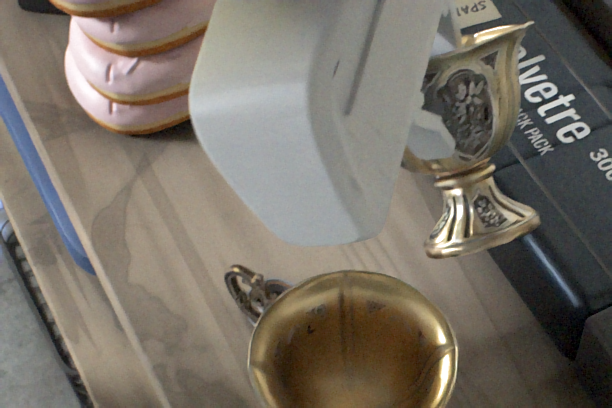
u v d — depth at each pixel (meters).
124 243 0.750
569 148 0.739
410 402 0.654
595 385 0.699
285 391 0.640
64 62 0.823
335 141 0.445
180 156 0.788
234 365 0.711
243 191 0.466
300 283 0.640
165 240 0.753
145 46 0.734
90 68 0.747
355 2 0.451
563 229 0.707
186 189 0.774
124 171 0.778
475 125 0.572
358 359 0.669
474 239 0.585
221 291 0.737
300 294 0.640
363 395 0.666
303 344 0.652
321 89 0.435
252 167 0.455
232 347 0.717
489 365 0.723
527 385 0.718
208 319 0.726
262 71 0.441
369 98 0.477
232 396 0.701
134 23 0.723
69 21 0.843
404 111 0.499
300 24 0.446
